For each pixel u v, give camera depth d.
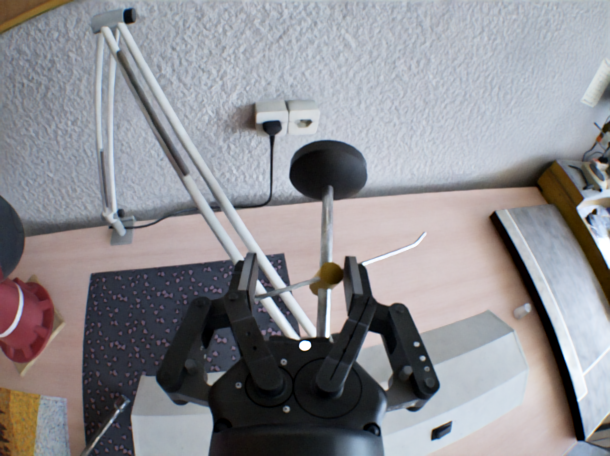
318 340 0.144
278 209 0.752
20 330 0.407
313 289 0.218
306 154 0.241
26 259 0.577
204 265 0.639
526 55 0.525
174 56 0.442
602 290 0.632
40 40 0.311
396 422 0.289
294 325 0.580
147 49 0.415
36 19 0.276
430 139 0.743
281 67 0.513
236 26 0.426
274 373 0.119
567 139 0.828
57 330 0.487
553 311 0.584
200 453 0.250
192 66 0.469
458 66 0.555
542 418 0.455
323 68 0.530
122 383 0.463
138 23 0.370
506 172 0.938
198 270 0.631
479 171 0.903
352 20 0.451
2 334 0.367
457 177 0.909
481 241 0.755
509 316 0.621
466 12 0.439
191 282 0.612
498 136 0.770
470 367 0.330
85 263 0.602
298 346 0.140
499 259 0.724
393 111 0.647
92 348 0.491
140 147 0.584
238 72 0.503
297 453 0.076
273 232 0.709
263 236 0.700
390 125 0.682
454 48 0.515
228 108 0.564
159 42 0.412
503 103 0.660
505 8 0.422
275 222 0.727
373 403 0.115
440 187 0.937
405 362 0.135
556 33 0.457
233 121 0.593
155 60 0.437
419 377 0.123
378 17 0.449
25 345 0.422
